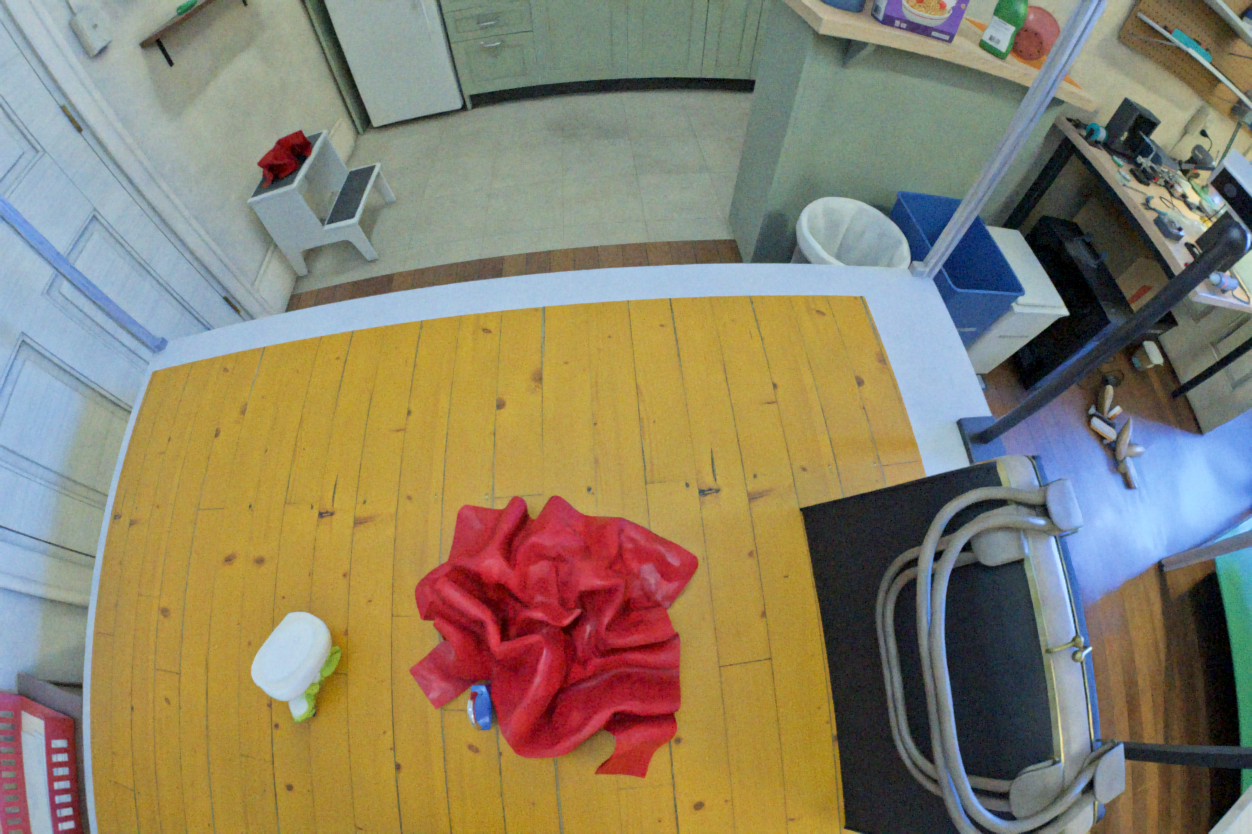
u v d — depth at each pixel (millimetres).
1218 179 145
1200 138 757
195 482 470
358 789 347
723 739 381
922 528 291
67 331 598
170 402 519
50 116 417
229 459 484
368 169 1523
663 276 594
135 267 801
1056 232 1103
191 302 1025
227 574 426
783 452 495
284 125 1374
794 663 408
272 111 1279
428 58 1687
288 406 515
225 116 1034
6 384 445
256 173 1261
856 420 511
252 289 1296
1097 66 721
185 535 441
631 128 1923
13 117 322
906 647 298
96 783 288
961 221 501
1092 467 1266
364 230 1664
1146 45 584
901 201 1028
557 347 546
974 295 929
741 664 409
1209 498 1200
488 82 1893
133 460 480
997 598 226
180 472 475
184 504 458
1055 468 1265
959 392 532
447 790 355
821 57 830
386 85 1759
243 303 1259
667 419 509
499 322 561
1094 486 1236
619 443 498
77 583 582
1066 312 1008
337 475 479
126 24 522
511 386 525
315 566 437
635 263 1559
